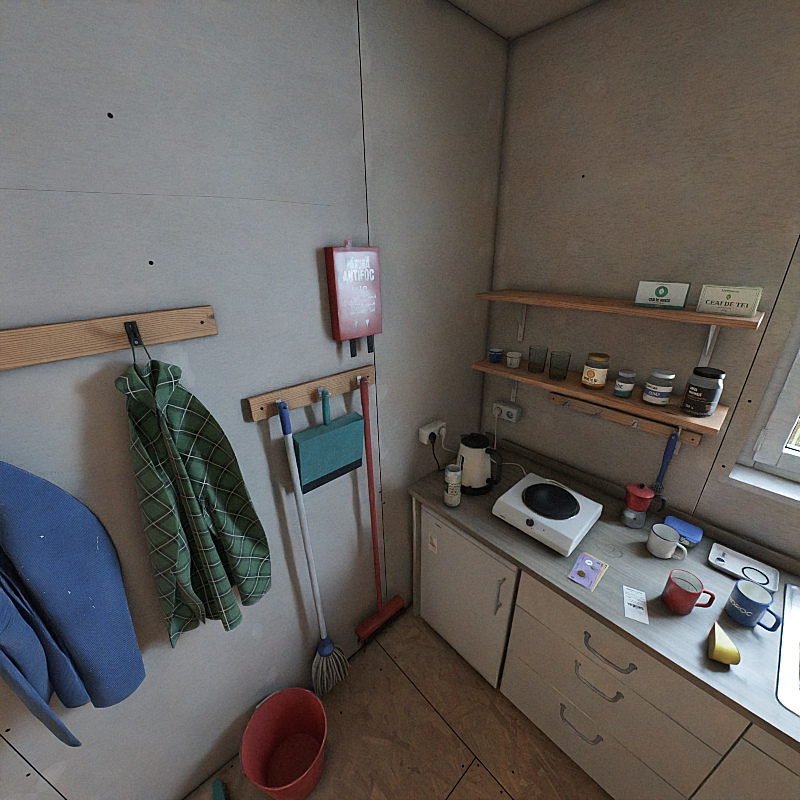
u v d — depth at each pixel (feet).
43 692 2.383
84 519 2.484
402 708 4.856
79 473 2.478
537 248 4.574
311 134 2.901
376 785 4.111
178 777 3.843
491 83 4.091
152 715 3.408
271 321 3.134
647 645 2.883
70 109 1.948
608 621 3.105
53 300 2.138
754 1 2.652
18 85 1.788
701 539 3.921
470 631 5.008
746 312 2.913
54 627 2.371
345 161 3.169
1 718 2.526
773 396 3.560
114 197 2.194
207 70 2.318
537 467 5.322
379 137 3.327
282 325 3.215
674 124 3.248
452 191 4.165
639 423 4.192
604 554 3.775
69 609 2.352
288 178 2.882
